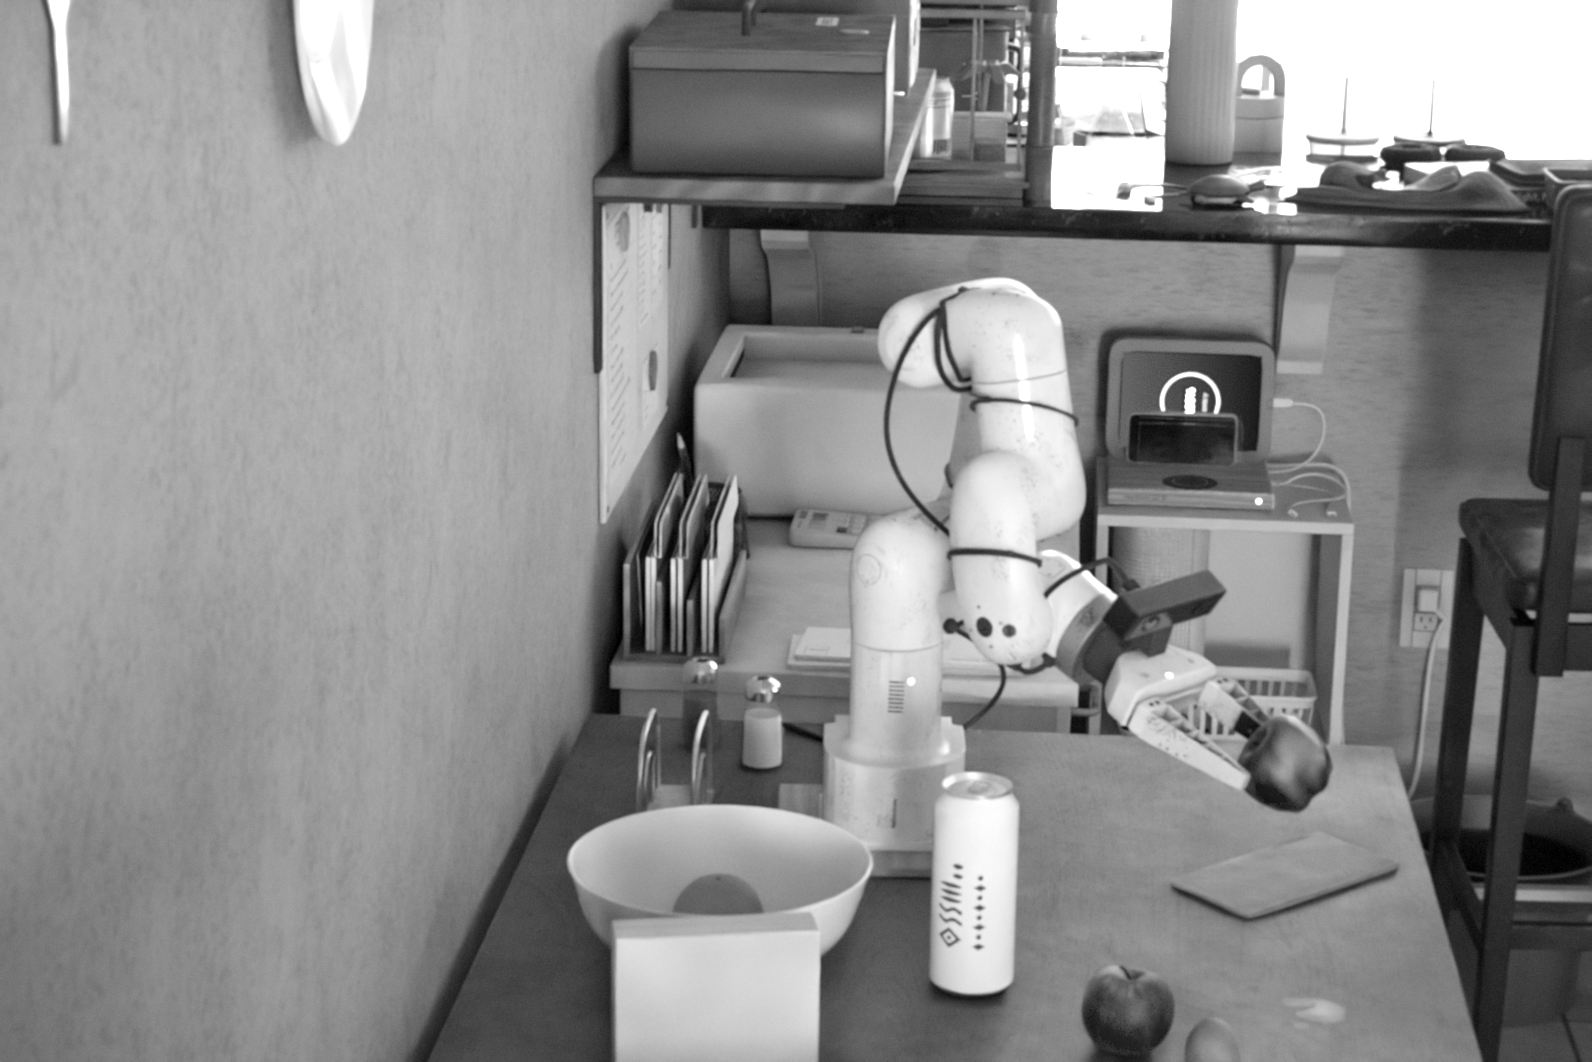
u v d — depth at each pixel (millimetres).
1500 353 4442
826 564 3641
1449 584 4530
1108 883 2714
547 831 2815
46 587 1487
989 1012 2455
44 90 1458
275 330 1904
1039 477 2584
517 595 2807
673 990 2283
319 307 2016
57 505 1499
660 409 3711
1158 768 2994
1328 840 2800
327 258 2033
